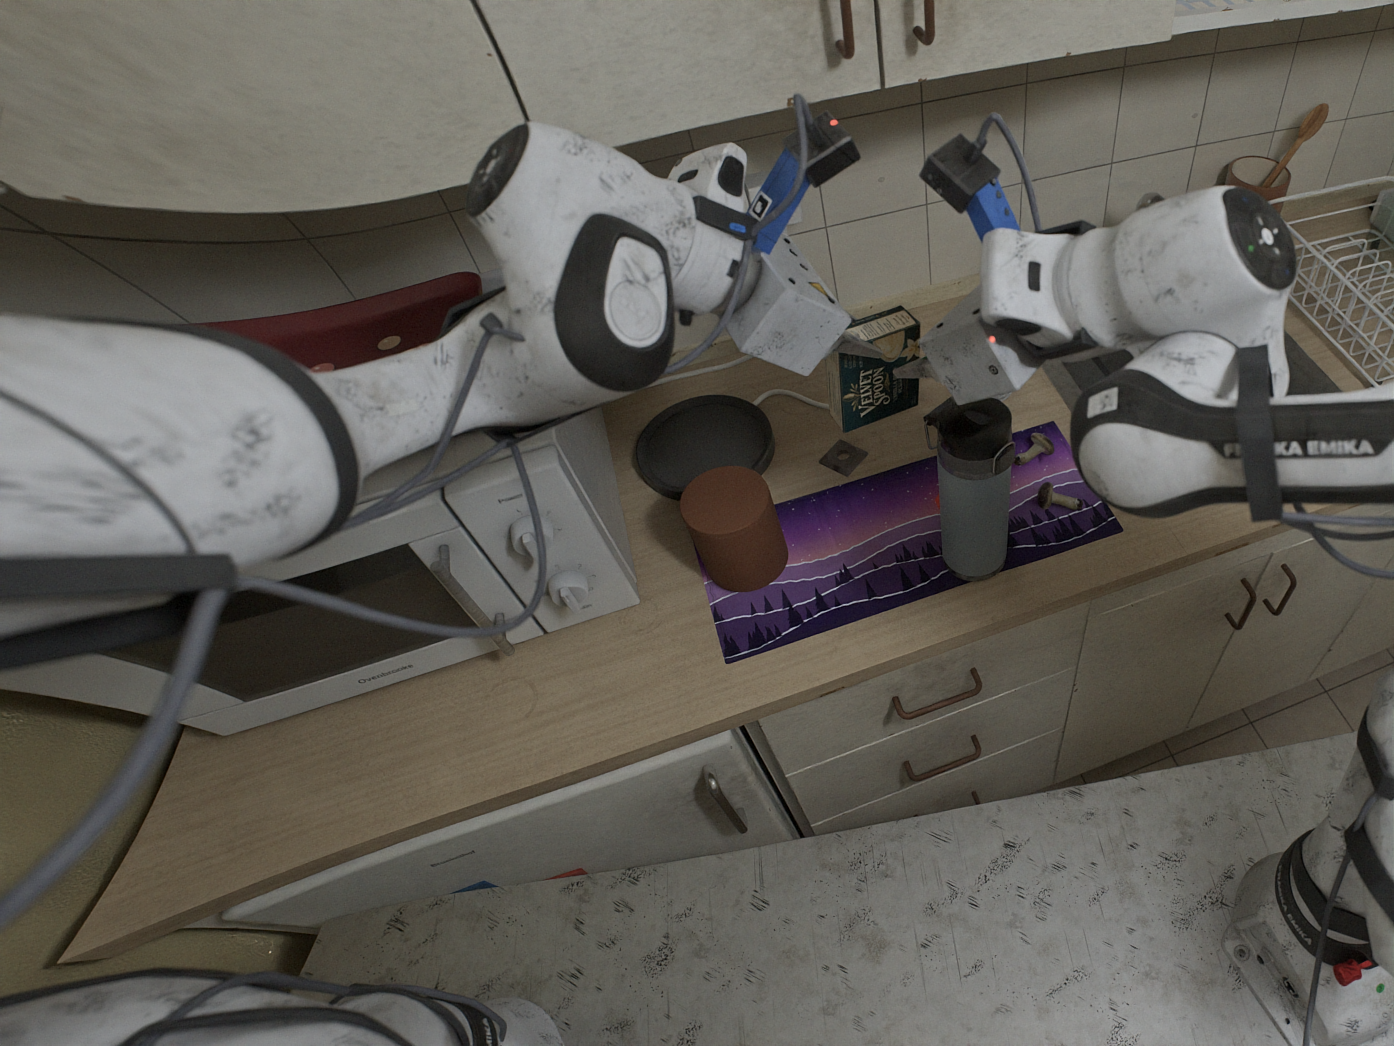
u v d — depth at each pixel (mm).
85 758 886
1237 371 556
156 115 595
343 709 931
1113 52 1146
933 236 1269
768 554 996
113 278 924
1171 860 926
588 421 1041
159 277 928
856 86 742
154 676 806
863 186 1162
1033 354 670
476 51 604
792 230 1171
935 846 934
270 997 542
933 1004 840
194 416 341
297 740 909
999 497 915
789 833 1293
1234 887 909
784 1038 819
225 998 536
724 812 1039
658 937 873
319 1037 513
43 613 336
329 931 870
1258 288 519
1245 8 841
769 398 1227
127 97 589
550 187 502
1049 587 1038
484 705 939
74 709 893
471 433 819
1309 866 734
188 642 336
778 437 1182
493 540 836
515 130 504
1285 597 1293
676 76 674
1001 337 648
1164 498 536
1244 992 846
